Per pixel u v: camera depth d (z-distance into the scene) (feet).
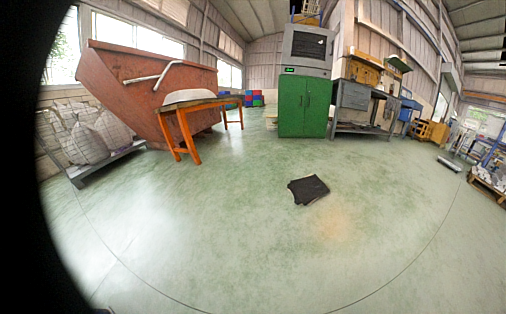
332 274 0.572
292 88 3.293
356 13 3.252
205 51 7.483
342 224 1.210
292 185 1.853
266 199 1.527
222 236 0.754
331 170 2.468
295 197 1.653
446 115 8.869
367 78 5.148
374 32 3.987
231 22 9.059
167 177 1.087
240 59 18.078
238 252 0.654
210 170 1.812
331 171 2.431
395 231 0.941
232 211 1.150
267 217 1.225
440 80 5.572
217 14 5.583
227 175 1.829
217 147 2.832
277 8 9.795
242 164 2.283
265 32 16.721
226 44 11.269
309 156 3.005
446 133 5.290
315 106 3.734
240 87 22.247
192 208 0.885
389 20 3.370
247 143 3.381
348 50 4.227
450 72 3.990
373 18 3.379
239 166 2.191
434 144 6.545
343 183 2.060
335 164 2.721
